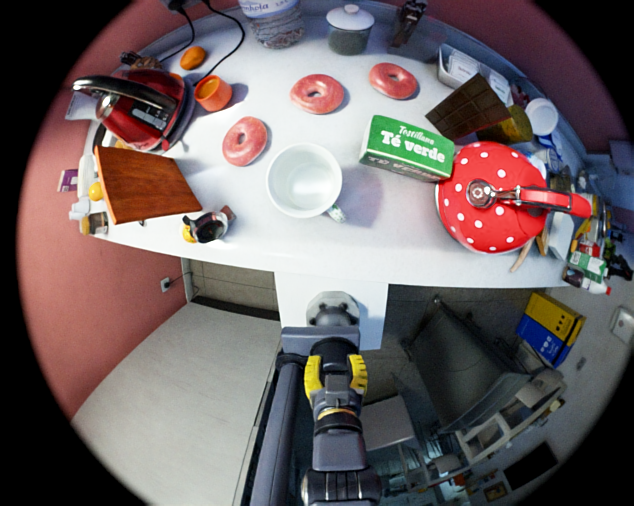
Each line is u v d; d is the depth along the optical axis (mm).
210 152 298
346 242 345
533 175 162
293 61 259
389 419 1060
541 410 529
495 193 168
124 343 540
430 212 335
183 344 766
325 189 317
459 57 195
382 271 359
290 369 363
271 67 260
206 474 198
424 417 1855
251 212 329
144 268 783
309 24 229
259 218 332
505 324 1496
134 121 161
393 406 1164
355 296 564
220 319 1081
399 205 331
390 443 858
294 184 313
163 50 187
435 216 337
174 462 175
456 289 1352
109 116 109
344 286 556
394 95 268
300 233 340
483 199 182
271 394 712
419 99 282
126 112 134
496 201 199
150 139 222
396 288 1329
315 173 310
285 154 225
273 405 271
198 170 305
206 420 421
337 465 76
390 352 1475
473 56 229
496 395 599
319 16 219
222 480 202
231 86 266
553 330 969
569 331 741
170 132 255
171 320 908
